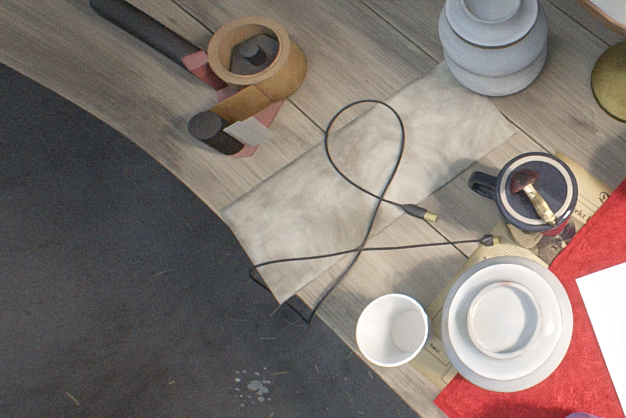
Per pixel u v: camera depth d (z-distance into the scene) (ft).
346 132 1.961
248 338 4.393
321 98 2.011
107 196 4.742
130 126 1.948
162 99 1.987
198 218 4.702
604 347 1.735
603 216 1.886
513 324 1.431
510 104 2.029
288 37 1.896
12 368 4.337
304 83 2.029
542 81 2.065
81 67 2.010
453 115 1.997
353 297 1.781
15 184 4.756
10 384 4.307
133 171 4.821
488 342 1.415
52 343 4.379
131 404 4.238
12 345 4.383
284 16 2.122
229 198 1.875
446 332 1.477
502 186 1.549
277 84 1.901
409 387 1.698
